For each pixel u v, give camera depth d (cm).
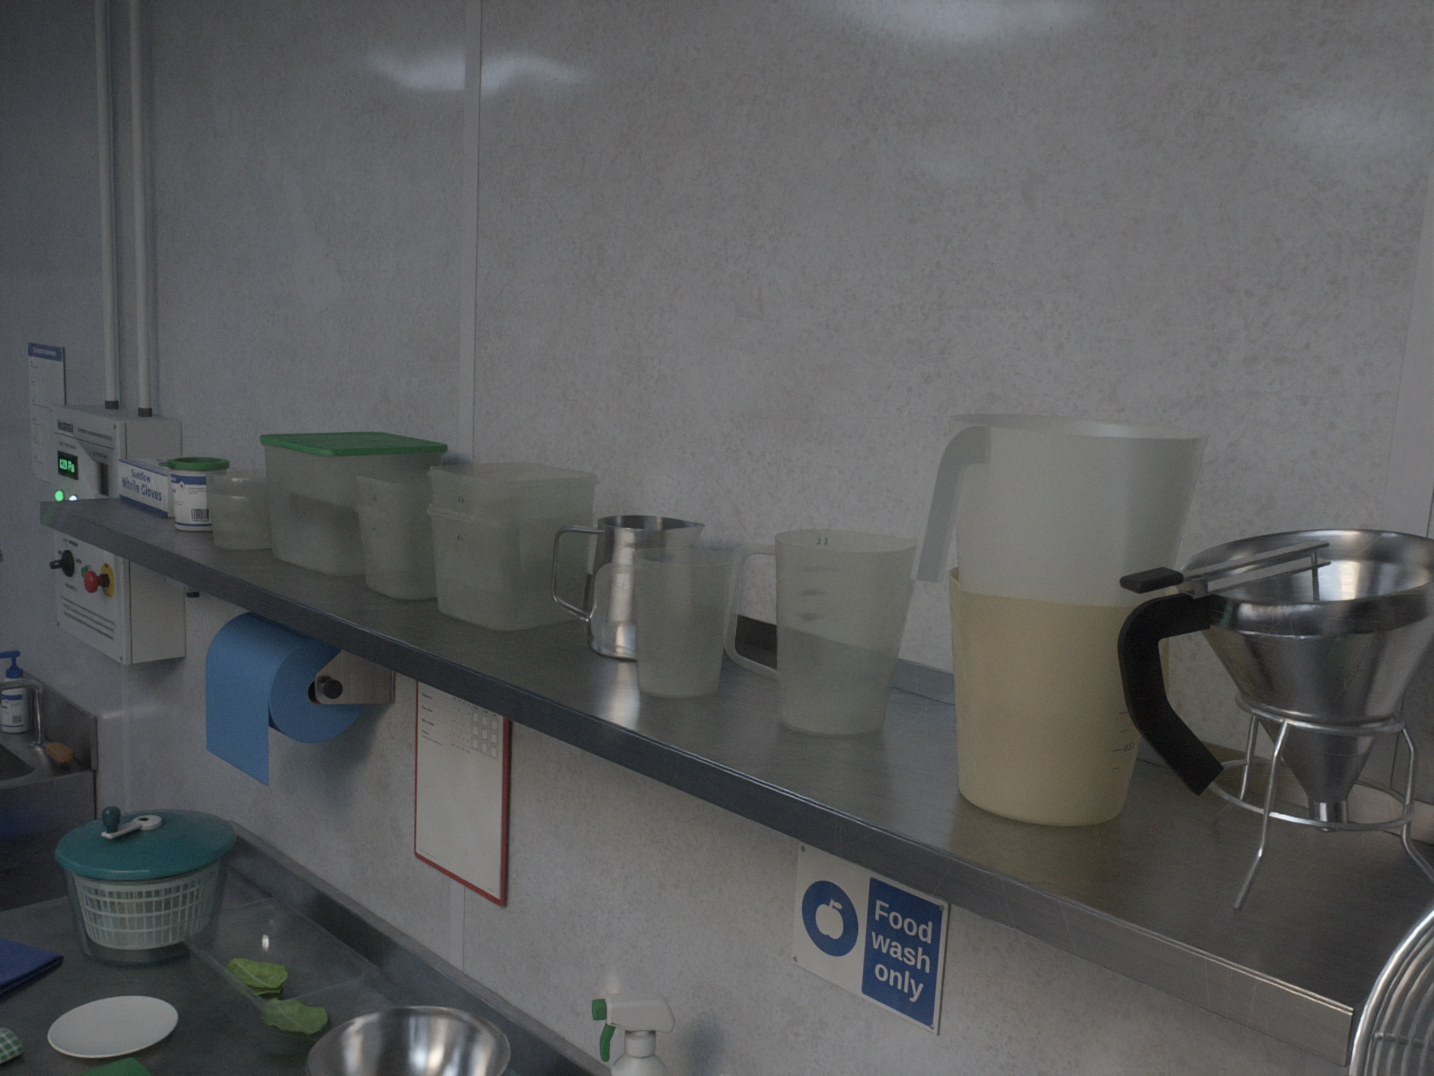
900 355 134.2
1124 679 88.1
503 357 180.7
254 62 221.8
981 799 103.7
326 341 213.3
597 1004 150.8
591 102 163.6
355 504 211.4
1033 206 122.1
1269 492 109.2
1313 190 104.7
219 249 236.6
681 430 157.5
